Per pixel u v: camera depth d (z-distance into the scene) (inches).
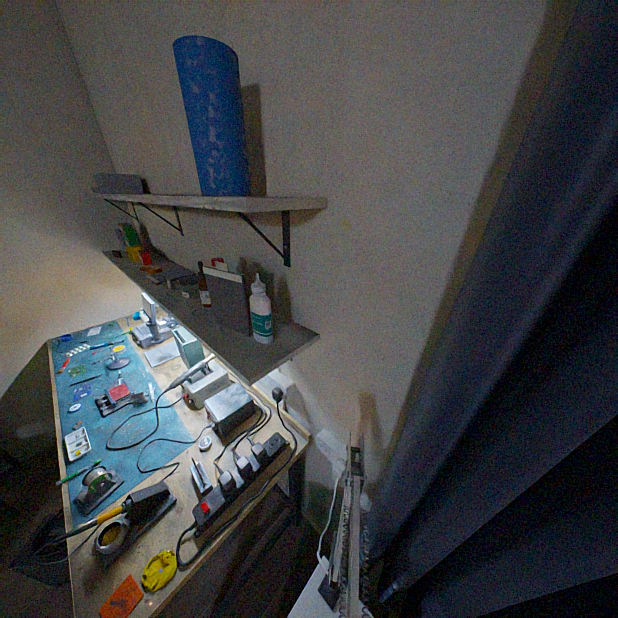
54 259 49.34
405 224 13.60
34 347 51.83
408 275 14.60
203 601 37.73
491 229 8.37
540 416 8.25
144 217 49.31
